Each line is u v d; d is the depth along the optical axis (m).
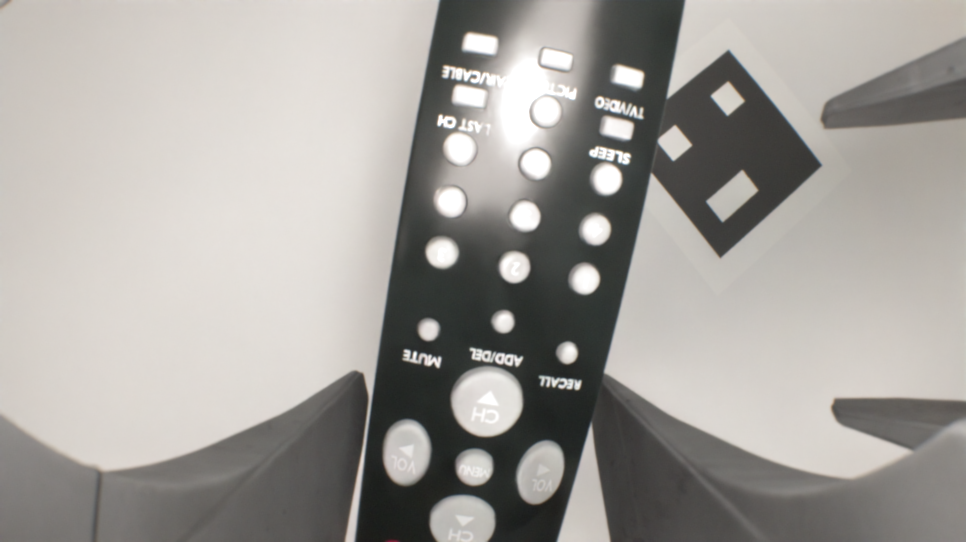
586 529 0.272
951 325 0.269
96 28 0.276
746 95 0.270
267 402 0.274
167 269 0.275
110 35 0.276
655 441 0.098
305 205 0.274
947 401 0.101
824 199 0.270
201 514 0.063
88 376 0.276
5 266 0.277
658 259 0.271
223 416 0.274
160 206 0.275
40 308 0.276
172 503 0.056
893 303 0.270
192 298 0.275
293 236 0.274
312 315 0.274
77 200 0.276
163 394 0.275
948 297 0.269
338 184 0.274
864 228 0.270
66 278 0.276
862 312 0.270
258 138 0.274
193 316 0.275
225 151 0.274
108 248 0.275
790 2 0.270
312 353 0.274
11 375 0.276
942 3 0.269
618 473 0.122
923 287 0.269
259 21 0.274
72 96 0.276
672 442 0.093
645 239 0.271
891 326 0.270
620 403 0.120
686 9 0.271
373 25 0.273
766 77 0.270
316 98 0.274
